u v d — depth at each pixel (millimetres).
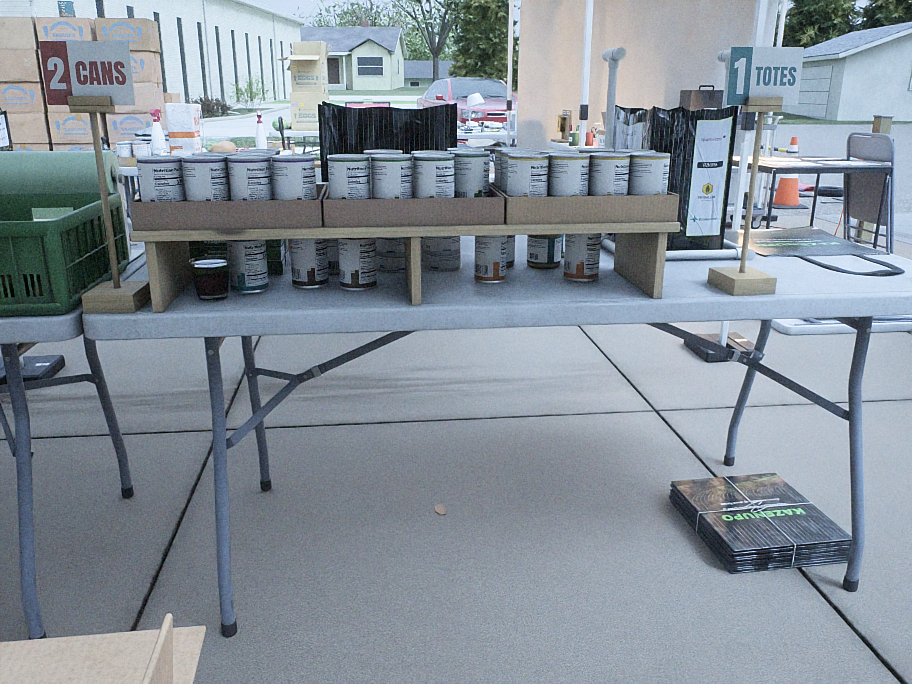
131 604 1753
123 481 2193
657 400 2920
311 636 1651
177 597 1777
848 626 1686
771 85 1447
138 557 1930
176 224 1343
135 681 646
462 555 1941
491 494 2235
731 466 2406
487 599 1773
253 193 1352
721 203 1826
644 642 1635
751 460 2445
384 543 1992
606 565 1901
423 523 2084
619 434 2629
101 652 675
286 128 8323
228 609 1627
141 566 1893
